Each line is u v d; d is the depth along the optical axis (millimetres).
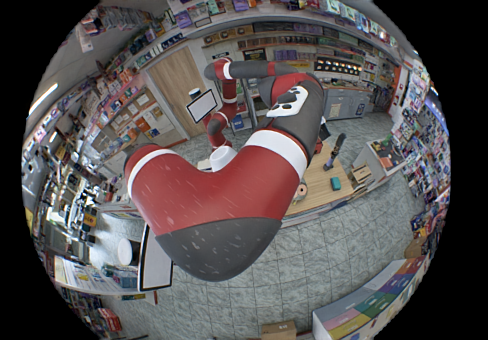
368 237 893
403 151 931
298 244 1265
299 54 1362
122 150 2451
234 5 502
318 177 778
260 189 102
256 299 980
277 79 282
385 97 1402
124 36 557
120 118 2038
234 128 2575
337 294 656
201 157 2550
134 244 228
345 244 1020
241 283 1155
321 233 1236
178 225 88
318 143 783
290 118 131
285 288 983
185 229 84
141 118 2177
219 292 1120
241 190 102
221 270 80
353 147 1705
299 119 130
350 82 1539
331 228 1218
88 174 3236
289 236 1357
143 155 127
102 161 2882
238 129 2521
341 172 734
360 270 695
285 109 141
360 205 1189
